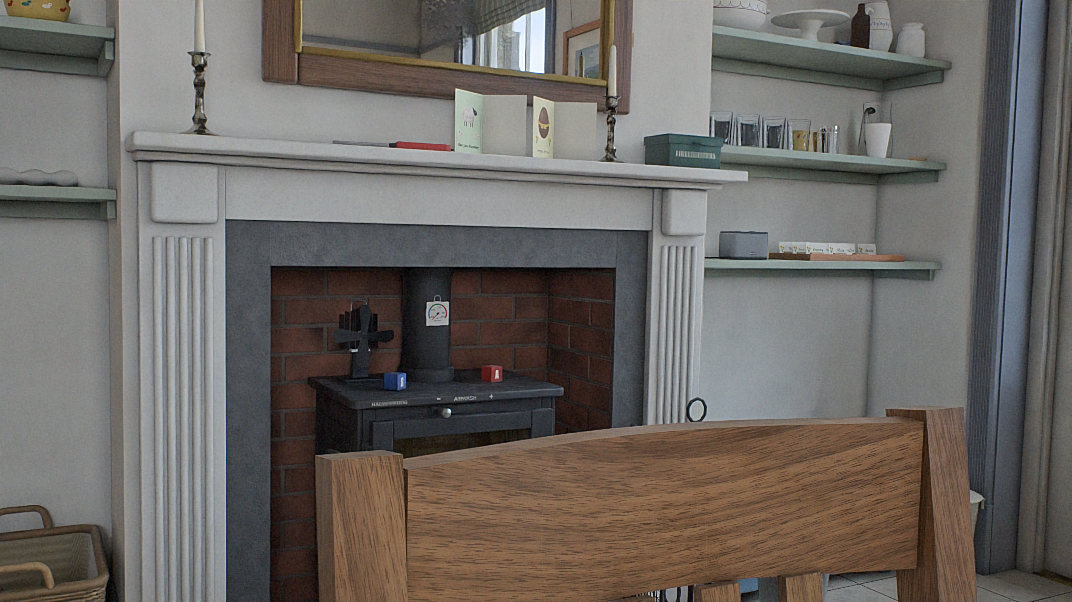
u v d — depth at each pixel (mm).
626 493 543
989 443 3080
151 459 1972
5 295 2204
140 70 1939
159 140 1795
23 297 2222
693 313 2594
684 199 2513
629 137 2506
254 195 2037
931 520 598
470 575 479
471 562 479
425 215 2224
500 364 2780
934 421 603
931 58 3282
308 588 2556
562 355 2765
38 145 2213
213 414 2024
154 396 1963
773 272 3271
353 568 435
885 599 2876
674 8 2543
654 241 2526
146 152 1868
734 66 3126
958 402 3207
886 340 3475
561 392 2398
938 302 3272
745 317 3253
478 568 482
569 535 521
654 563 556
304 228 2109
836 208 3414
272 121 2070
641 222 2511
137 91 1939
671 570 562
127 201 1946
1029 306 3106
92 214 2260
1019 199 3042
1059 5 3006
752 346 3277
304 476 2529
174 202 1918
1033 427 3106
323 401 2426
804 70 3269
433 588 464
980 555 3107
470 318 2723
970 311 3160
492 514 485
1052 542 3113
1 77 2168
